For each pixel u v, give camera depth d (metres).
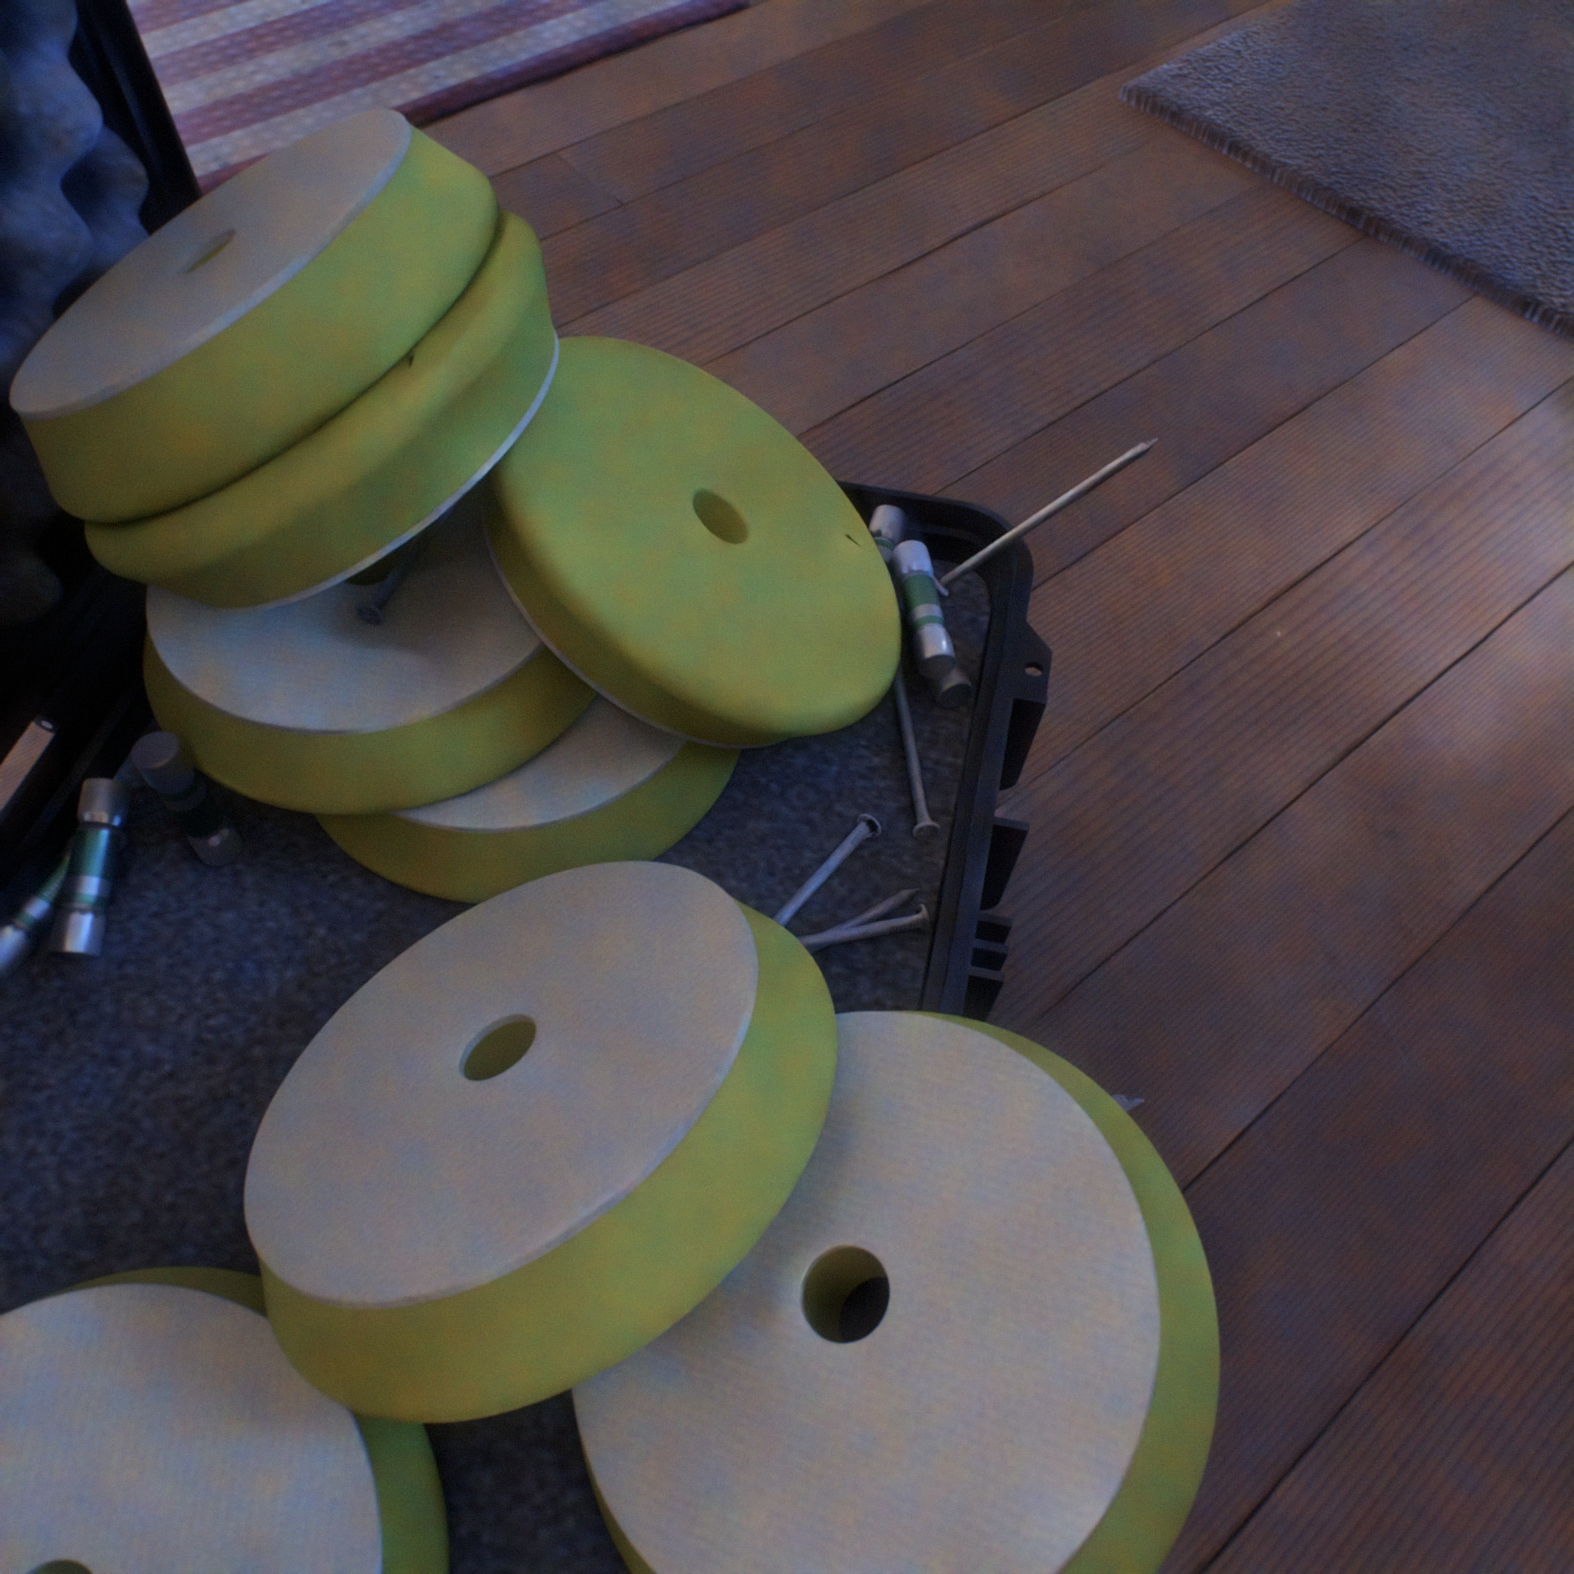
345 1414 0.280
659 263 0.803
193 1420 0.278
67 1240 0.331
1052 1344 0.253
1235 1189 0.473
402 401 0.300
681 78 0.936
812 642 0.383
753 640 0.365
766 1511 0.253
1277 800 0.574
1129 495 0.687
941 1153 0.281
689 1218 0.251
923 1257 0.270
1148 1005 0.515
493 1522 0.296
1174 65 0.939
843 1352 0.265
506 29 0.963
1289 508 0.683
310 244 0.300
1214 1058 0.502
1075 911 0.539
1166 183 0.865
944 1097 0.288
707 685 0.343
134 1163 0.343
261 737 0.354
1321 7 0.996
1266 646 0.627
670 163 0.870
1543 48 0.963
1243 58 0.947
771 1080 0.269
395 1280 0.248
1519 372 0.753
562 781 0.378
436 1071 0.297
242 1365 0.284
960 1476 0.246
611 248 0.811
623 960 0.304
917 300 0.785
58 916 0.368
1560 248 0.811
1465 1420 0.429
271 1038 0.364
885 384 0.738
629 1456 0.268
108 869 0.377
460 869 0.378
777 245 0.816
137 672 0.425
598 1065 0.277
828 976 0.377
